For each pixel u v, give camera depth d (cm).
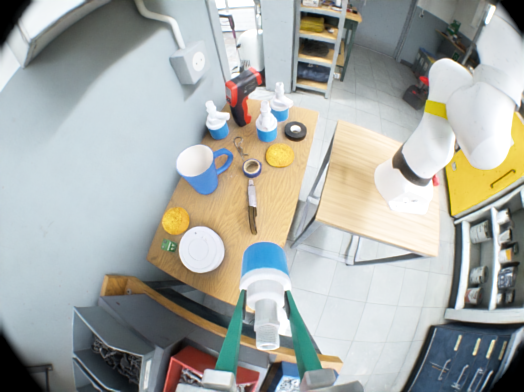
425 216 42.2
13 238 6.8
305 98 176.3
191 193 47.3
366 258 111.1
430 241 38.9
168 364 17.0
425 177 32.1
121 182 30.4
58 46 7.4
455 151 127.6
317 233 121.2
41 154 11.7
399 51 214.0
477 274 67.9
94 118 20.0
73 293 18.1
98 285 25.3
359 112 166.7
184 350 19.4
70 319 15.4
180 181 49.0
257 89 186.0
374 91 183.5
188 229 43.3
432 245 38.4
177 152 46.9
